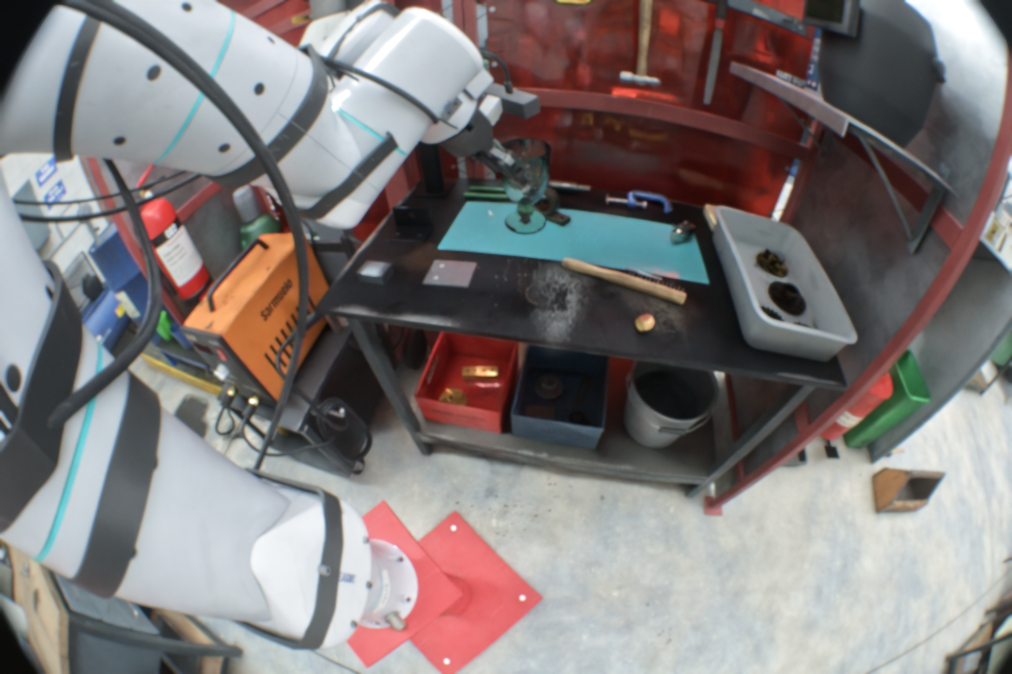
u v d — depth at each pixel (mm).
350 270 790
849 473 1198
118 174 100
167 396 1533
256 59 115
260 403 936
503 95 421
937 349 833
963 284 647
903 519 963
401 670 856
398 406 1078
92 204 1276
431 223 868
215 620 832
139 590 61
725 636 876
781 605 903
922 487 956
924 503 889
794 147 734
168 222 702
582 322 668
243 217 1072
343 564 205
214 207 1013
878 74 215
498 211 928
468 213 926
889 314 467
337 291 743
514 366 1293
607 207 945
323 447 1000
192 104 96
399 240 848
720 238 784
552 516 1232
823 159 669
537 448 1176
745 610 925
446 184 1042
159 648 405
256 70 119
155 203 649
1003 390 1227
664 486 1282
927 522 892
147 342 103
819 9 223
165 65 66
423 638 932
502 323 669
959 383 666
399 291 734
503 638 951
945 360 774
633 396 1054
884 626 656
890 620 660
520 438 1200
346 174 248
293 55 143
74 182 985
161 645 419
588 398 1289
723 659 818
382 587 400
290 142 173
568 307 693
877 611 725
